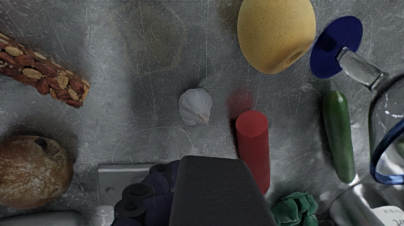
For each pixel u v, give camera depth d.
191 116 0.298
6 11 0.220
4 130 0.290
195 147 0.396
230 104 0.357
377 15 0.326
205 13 0.266
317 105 0.410
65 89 0.265
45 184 0.287
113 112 0.314
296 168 0.520
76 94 0.270
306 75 0.361
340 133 0.403
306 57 0.340
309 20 0.212
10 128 0.290
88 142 0.334
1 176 0.268
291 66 0.343
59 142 0.321
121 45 0.264
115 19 0.246
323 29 0.318
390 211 0.608
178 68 0.299
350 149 0.445
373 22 0.332
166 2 0.249
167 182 0.108
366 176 0.651
